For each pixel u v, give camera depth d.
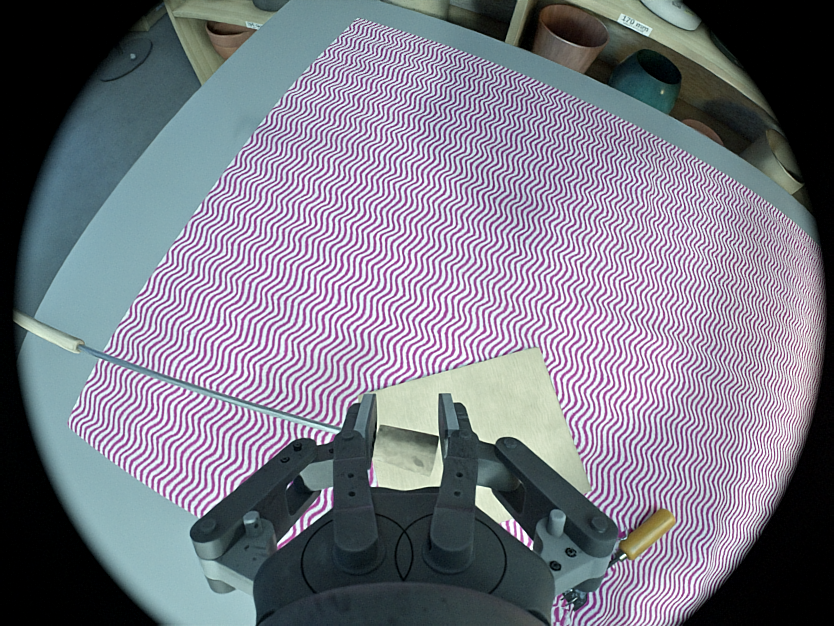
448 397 0.184
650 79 0.801
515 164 0.628
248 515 0.105
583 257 0.584
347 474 0.119
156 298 0.506
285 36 0.689
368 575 0.088
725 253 0.616
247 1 1.017
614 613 0.428
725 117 1.010
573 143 0.656
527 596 0.082
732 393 0.536
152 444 0.448
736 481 0.493
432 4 0.857
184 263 0.526
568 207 0.611
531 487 0.122
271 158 0.592
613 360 0.536
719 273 0.601
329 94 0.644
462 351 0.521
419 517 0.108
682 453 0.501
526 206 0.604
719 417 0.522
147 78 1.515
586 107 0.690
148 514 0.421
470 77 0.686
